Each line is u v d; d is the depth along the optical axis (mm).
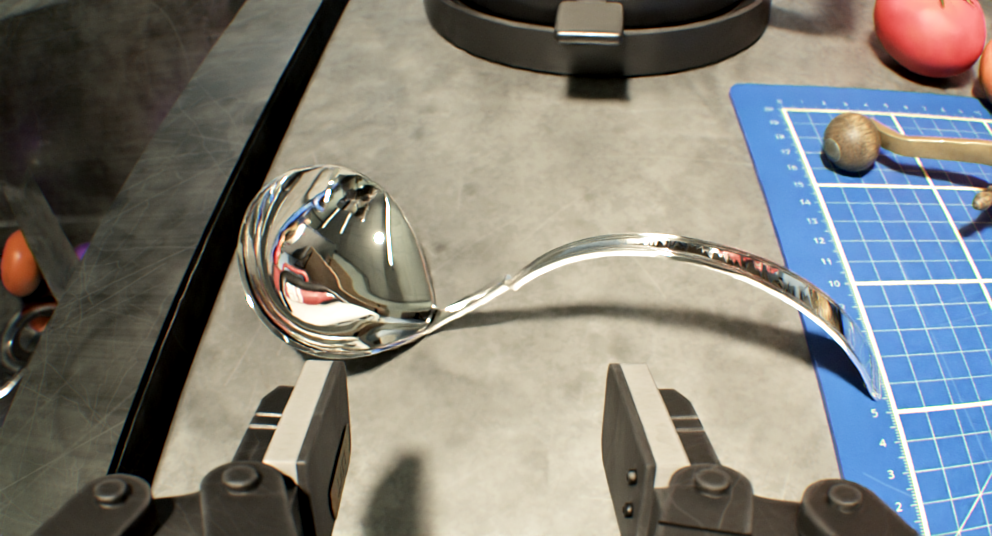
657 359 217
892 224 249
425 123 309
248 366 221
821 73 330
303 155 298
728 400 206
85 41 495
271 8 406
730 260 185
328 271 234
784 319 225
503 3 331
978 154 245
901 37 308
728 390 208
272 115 337
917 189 263
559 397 210
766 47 347
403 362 221
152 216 276
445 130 305
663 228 257
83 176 576
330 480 126
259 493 98
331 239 238
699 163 282
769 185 267
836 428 192
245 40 378
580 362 218
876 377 200
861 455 186
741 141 292
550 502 186
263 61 359
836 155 262
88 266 257
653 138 295
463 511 186
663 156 286
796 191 264
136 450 212
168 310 239
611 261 247
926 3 296
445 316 223
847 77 327
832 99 308
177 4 480
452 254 253
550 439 200
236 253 259
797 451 192
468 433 202
